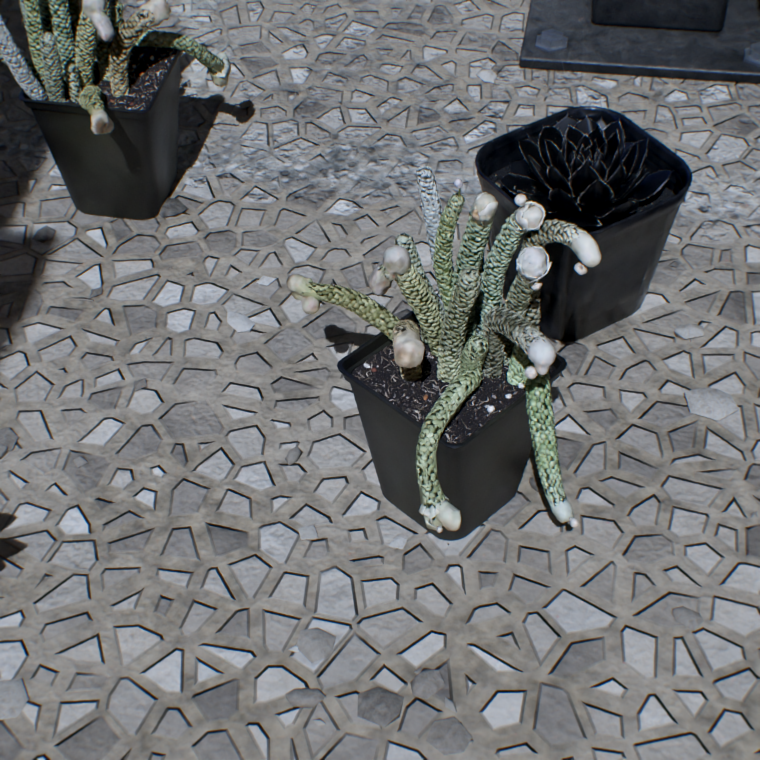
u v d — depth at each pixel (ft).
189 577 2.076
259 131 2.836
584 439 2.243
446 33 3.063
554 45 2.955
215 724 1.907
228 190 2.707
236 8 3.154
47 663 1.982
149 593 2.058
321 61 3.002
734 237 2.571
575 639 1.985
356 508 2.157
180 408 2.313
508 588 2.047
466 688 1.935
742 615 2.007
